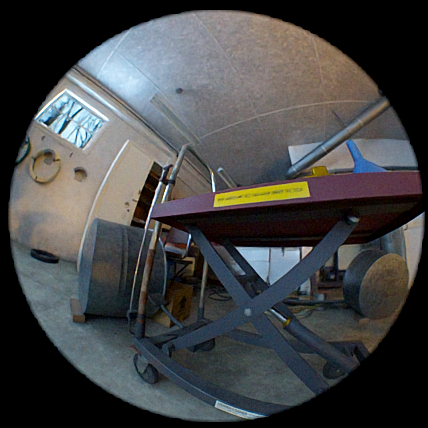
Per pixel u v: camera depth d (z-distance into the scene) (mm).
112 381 135
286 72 1072
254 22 474
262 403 88
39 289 307
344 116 1317
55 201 1030
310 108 1483
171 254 1204
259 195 203
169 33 650
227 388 229
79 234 1331
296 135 2090
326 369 187
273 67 1058
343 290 835
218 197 246
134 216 2041
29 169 592
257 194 206
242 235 538
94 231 500
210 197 258
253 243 626
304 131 1947
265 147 2580
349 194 128
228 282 289
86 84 942
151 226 1748
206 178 3984
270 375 282
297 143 2261
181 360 370
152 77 1308
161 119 2154
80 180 1350
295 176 2020
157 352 240
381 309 394
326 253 195
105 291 405
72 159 1201
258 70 1158
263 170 3314
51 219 975
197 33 695
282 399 140
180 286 990
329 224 295
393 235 1468
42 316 173
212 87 1526
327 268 2331
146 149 2382
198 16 436
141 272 560
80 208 1366
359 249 1875
